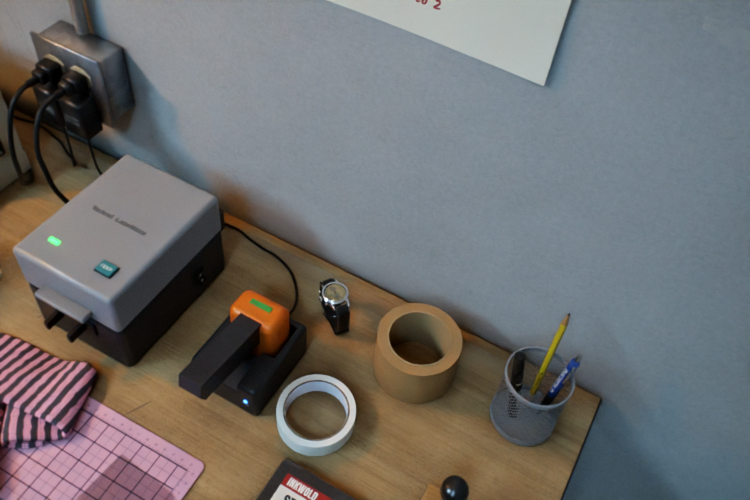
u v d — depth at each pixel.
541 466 0.918
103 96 1.027
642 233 0.787
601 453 1.085
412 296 1.066
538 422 0.952
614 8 0.644
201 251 0.991
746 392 0.863
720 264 0.764
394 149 0.889
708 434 0.943
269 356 0.922
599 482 1.137
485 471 0.908
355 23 0.794
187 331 1.005
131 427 0.909
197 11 0.904
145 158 1.181
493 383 0.987
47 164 1.186
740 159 0.678
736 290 0.776
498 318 1.001
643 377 0.934
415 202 0.932
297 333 0.946
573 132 0.747
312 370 0.979
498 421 0.933
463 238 0.931
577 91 0.715
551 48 0.693
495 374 0.996
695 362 0.872
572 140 0.754
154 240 0.912
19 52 1.161
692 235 0.758
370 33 0.793
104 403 0.930
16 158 1.045
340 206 1.013
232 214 1.162
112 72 1.022
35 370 0.933
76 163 1.181
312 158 0.976
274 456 0.901
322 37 0.831
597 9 0.652
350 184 0.972
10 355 0.950
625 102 0.697
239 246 1.106
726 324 0.812
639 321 0.874
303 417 0.936
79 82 1.003
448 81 0.783
